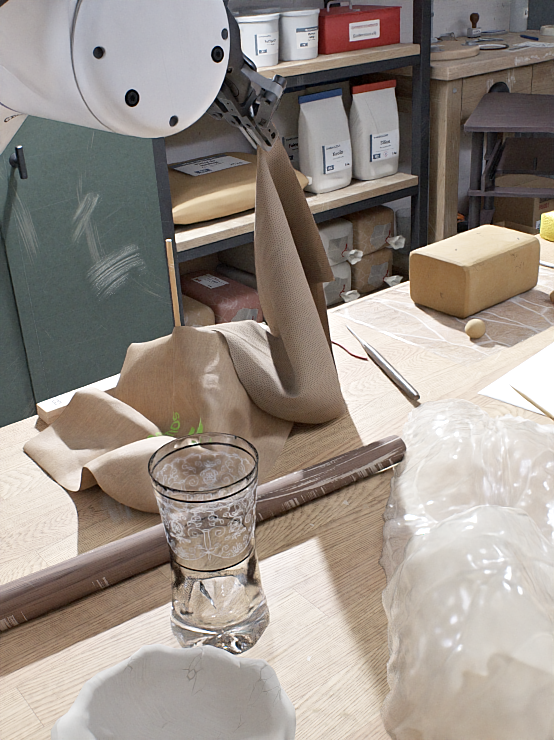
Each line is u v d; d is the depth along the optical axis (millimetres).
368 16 2639
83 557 685
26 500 816
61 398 959
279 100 779
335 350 1069
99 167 2119
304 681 603
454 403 876
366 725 567
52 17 437
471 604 427
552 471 751
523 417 904
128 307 2291
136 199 2207
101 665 626
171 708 569
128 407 902
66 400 954
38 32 443
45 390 2210
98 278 2211
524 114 2447
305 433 898
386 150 2832
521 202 3434
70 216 2112
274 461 852
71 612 677
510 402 932
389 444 816
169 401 925
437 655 455
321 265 912
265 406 861
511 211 3485
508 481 803
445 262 1118
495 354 1037
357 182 2842
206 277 2883
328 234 2848
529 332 1087
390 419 914
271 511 755
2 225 2010
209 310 2673
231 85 760
